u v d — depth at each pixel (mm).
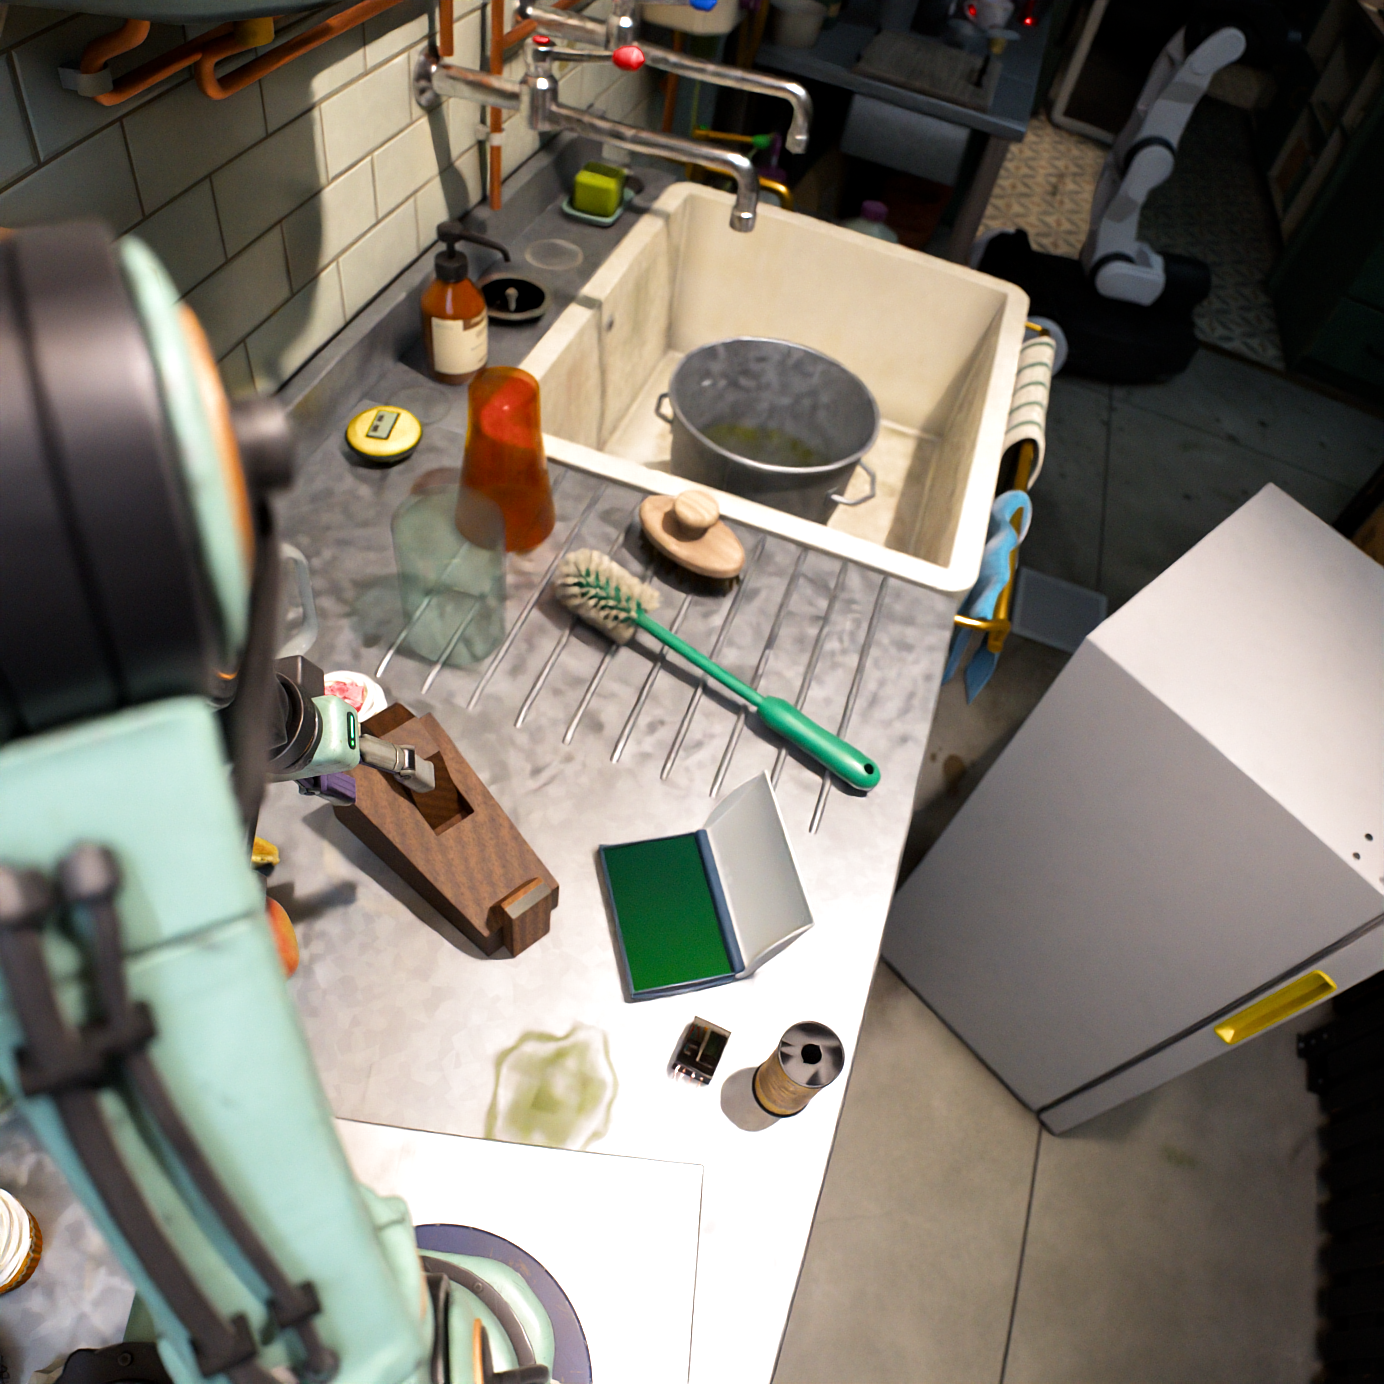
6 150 493
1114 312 2822
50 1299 496
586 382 1203
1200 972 1112
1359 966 933
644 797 763
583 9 1170
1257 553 1144
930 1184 1469
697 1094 637
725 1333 554
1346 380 3125
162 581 107
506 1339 349
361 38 775
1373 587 1149
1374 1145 1437
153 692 119
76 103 527
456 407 997
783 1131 631
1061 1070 1427
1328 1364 1368
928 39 2063
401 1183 562
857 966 708
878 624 910
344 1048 616
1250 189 4140
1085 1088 1424
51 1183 534
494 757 763
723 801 709
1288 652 1050
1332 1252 1411
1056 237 3429
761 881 679
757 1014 676
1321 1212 1517
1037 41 2207
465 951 669
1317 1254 1474
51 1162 541
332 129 792
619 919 688
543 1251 554
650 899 701
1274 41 2153
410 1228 247
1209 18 2158
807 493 1018
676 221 1336
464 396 1010
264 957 144
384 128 868
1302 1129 1602
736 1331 555
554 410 1123
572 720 788
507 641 824
